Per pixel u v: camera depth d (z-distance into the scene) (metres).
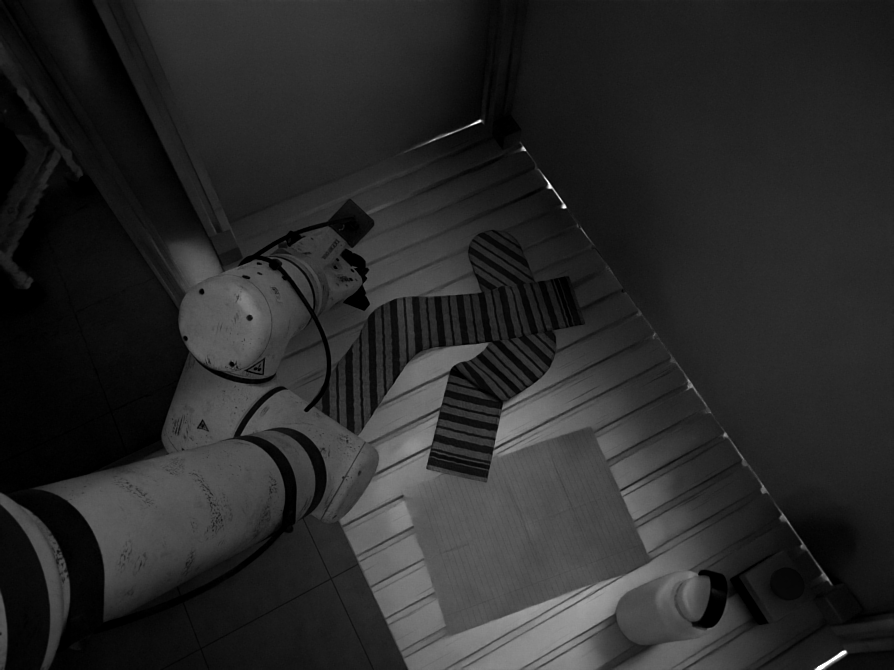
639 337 1.156
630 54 0.910
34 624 0.359
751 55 0.730
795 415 0.917
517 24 1.109
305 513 0.720
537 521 1.033
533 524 1.031
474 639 0.968
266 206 1.314
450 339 1.146
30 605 0.358
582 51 1.005
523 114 1.255
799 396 0.894
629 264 1.142
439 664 0.954
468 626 0.974
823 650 0.966
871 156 0.651
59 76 0.898
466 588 0.994
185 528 0.509
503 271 1.198
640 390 1.118
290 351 1.138
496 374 1.118
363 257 1.210
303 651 1.669
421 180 1.276
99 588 0.425
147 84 0.894
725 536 1.028
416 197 1.261
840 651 0.966
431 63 1.150
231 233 1.184
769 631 0.976
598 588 1.008
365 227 0.896
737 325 0.950
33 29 0.833
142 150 1.066
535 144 1.263
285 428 0.748
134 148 1.056
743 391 1.002
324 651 1.669
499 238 1.224
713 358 1.036
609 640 0.969
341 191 1.265
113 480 0.486
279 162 1.174
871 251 0.697
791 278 0.817
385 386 1.112
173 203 1.190
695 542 1.024
